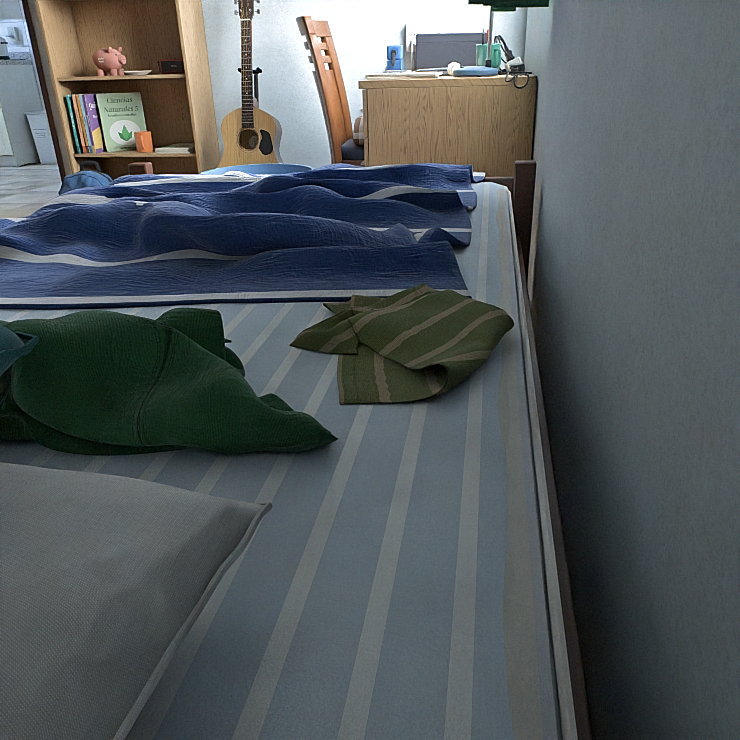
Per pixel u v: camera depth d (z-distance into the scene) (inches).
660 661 18.73
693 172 17.85
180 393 21.54
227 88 130.41
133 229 44.89
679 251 18.81
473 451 21.12
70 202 55.25
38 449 21.88
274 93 129.31
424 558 16.66
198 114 125.11
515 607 15.52
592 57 37.22
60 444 21.57
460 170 63.66
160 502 13.62
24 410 20.91
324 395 24.92
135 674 10.83
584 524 32.37
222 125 121.43
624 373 25.07
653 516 20.20
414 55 122.21
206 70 127.69
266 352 28.71
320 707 12.89
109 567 11.62
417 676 13.47
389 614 15.01
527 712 13.09
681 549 17.36
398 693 13.12
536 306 66.96
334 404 24.26
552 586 16.42
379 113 84.21
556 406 46.02
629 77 26.81
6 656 9.59
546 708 13.22
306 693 13.19
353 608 15.21
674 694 17.34
